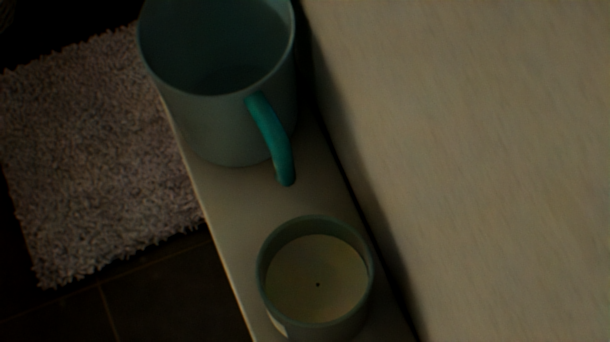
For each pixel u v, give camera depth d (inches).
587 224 9.59
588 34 7.80
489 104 11.17
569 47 8.29
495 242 13.40
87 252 64.07
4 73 68.03
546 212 10.70
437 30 12.05
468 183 13.57
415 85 14.34
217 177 25.70
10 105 67.25
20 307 63.22
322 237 23.42
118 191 65.71
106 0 71.69
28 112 67.13
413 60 13.86
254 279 24.87
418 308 22.84
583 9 7.70
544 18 8.57
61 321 63.21
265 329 24.46
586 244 9.84
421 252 19.44
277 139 21.48
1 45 69.61
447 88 12.67
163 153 67.38
